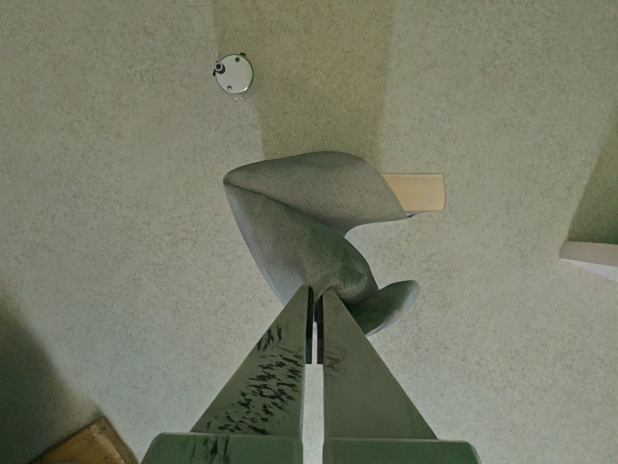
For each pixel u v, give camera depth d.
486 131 0.388
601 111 0.390
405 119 0.385
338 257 0.142
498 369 0.399
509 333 0.397
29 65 0.373
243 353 0.391
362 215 0.200
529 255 0.394
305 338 0.096
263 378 0.078
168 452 0.056
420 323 0.394
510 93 0.387
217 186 0.383
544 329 0.398
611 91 0.389
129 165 0.380
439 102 0.385
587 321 0.399
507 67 0.385
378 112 0.384
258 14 0.377
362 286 0.165
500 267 0.394
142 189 0.381
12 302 0.383
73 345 0.386
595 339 0.400
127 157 0.379
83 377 0.388
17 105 0.374
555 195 0.392
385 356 0.395
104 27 0.373
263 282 0.388
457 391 0.398
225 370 0.391
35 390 0.387
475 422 0.400
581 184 0.392
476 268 0.393
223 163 0.382
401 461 0.055
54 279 0.383
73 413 0.389
